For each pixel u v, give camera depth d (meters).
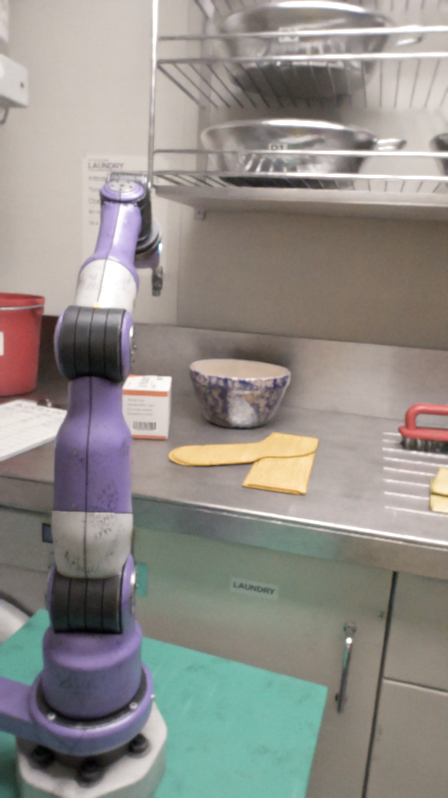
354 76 0.978
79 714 0.525
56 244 1.385
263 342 1.297
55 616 0.512
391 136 1.157
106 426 0.492
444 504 0.806
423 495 0.850
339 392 1.279
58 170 1.344
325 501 0.808
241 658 0.823
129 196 0.598
